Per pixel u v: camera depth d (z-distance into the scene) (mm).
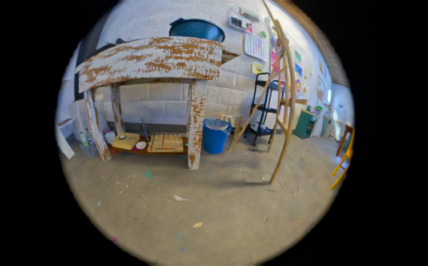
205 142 816
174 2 418
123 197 286
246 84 1018
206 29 336
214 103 1065
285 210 261
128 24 427
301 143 1113
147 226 198
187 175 578
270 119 1269
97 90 688
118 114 663
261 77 994
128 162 547
